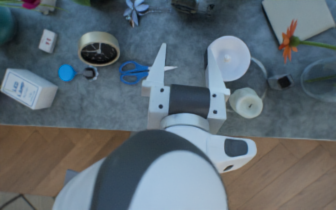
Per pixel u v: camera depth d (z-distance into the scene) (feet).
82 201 0.528
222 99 1.091
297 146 4.436
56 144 5.474
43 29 2.048
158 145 0.503
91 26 1.958
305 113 1.695
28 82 1.899
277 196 4.594
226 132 1.819
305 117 1.697
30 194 5.751
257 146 4.581
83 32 1.977
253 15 1.703
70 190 0.660
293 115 1.712
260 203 4.671
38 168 5.635
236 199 4.759
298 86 1.687
